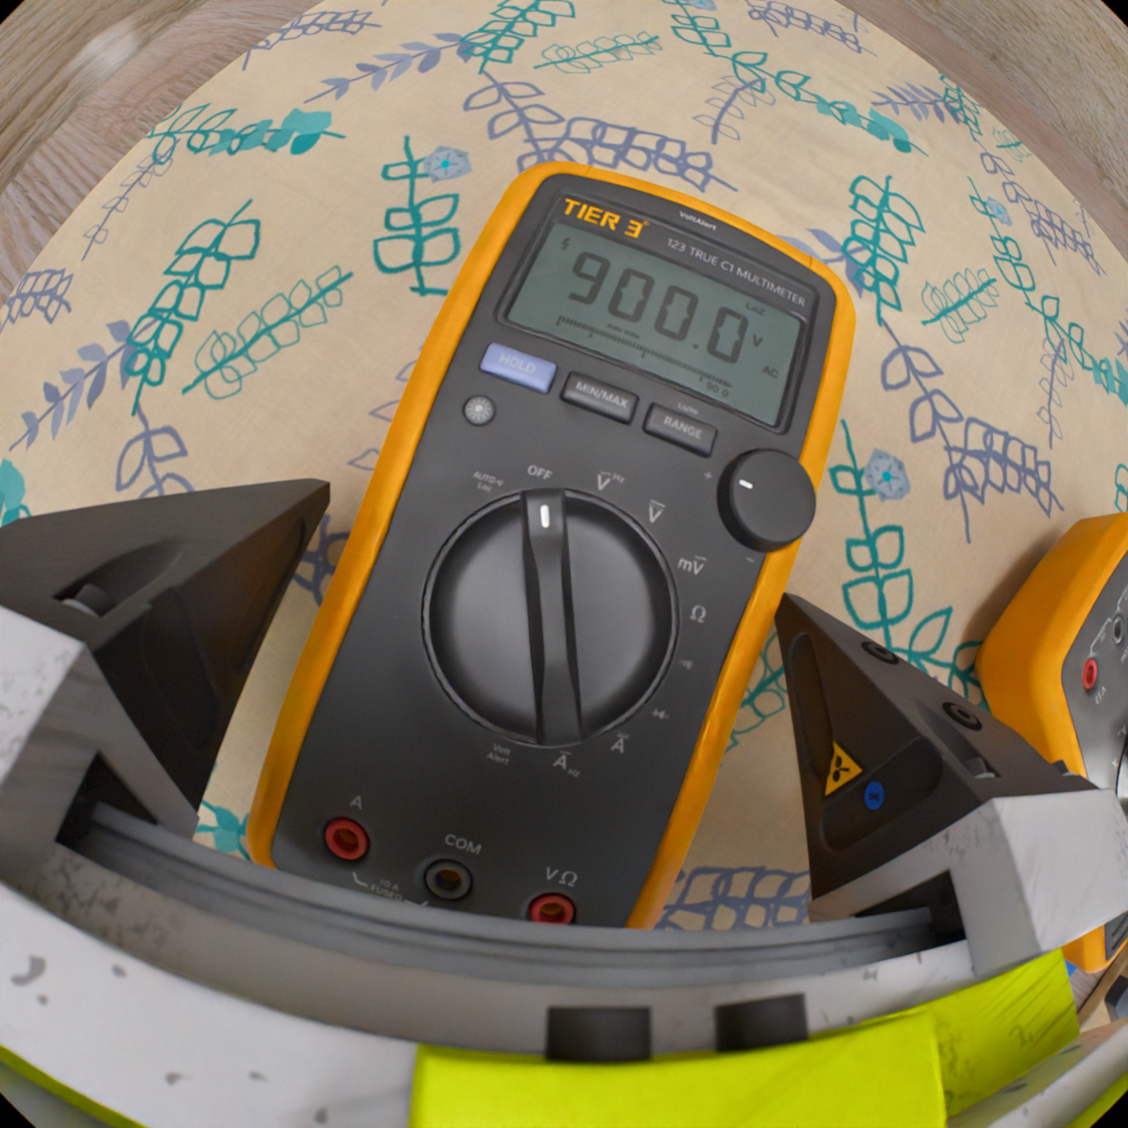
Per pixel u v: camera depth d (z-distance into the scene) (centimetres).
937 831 5.3
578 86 14.0
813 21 15.5
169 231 12.7
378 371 12.8
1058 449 14.2
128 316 12.4
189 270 12.7
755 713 12.8
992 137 15.7
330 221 13.1
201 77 13.4
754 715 12.8
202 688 5.8
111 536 5.1
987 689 11.7
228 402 12.5
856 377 13.7
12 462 11.8
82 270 12.4
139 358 12.4
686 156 14.0
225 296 12.7
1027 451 14.1
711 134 14.1
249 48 13.6
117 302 12.4
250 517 6.9
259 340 12.7
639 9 14.7
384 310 13.0
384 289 13.0
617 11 14.6
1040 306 14.8
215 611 5.8
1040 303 14.8
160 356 12.4
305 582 12.3
